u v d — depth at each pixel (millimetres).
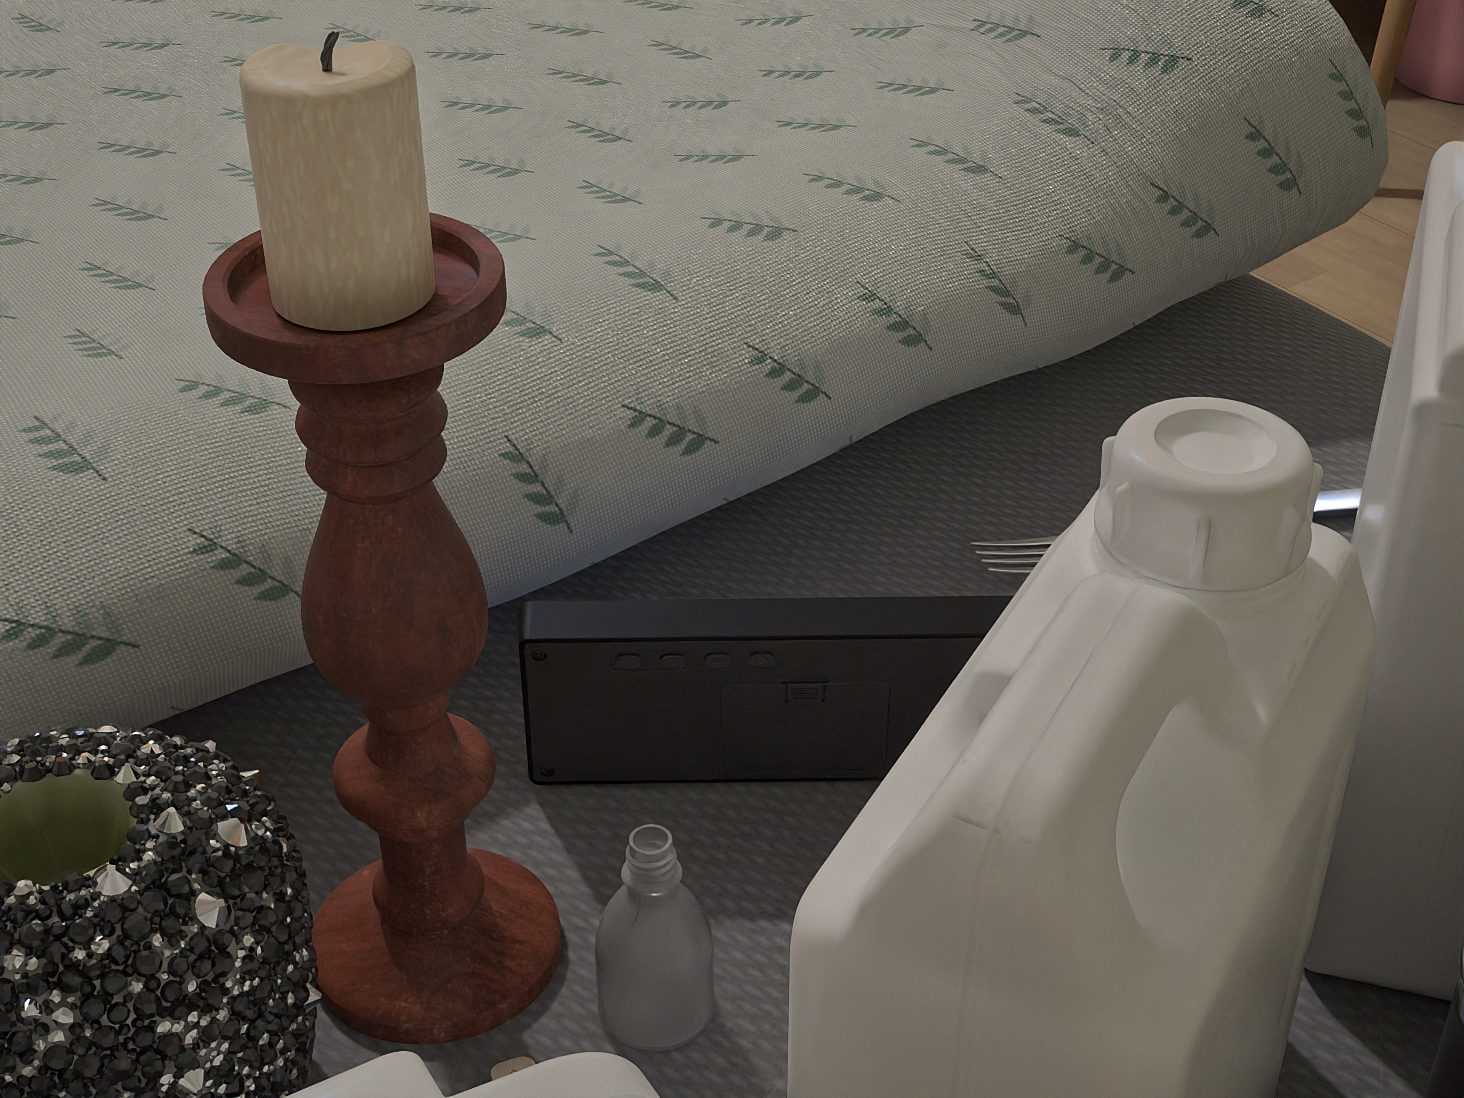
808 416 759
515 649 741
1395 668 535
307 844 658
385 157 456
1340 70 888
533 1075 379
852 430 777
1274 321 941
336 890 629
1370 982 600
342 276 467
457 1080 580
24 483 648
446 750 568
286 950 522
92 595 631
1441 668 531
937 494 823
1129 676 365
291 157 451
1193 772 391
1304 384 889
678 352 744
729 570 781
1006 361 816
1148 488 407
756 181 822
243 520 656
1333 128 884
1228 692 394
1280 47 878
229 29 970
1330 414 868
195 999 494
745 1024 596
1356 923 587
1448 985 589
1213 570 409
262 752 695
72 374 693
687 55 942
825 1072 383
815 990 372
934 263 800
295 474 670
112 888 495
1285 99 872
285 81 446
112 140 867
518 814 670
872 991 364
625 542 736
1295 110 873
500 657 737
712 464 740
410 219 470
